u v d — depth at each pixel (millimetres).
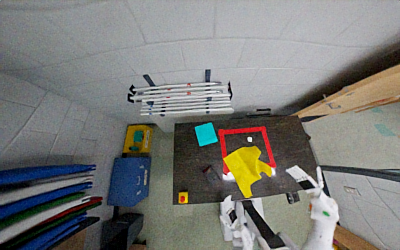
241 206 864
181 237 1171
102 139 1189
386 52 503
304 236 1095
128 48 483
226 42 493
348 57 532
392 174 737
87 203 651
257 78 766
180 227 1216
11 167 506
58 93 725
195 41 483
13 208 358
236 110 1366
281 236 508
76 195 581
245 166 752
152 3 323
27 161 555
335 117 1730
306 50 517
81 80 637
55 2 276
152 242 1148
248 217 746
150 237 1171
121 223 1014
